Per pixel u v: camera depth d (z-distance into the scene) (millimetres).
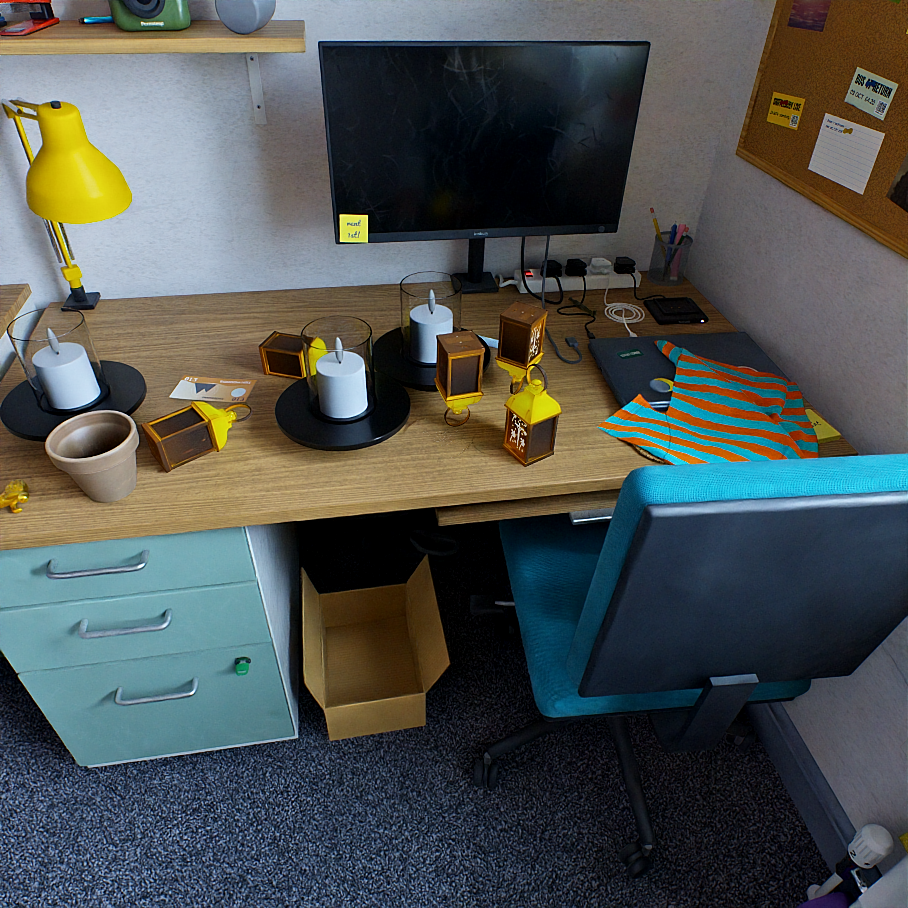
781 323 1313
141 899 1220
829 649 890
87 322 1348
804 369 1259
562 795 1383
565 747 1466
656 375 1205
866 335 1101
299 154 1342
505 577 1824
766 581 751
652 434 1095
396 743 1459
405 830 1323
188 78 1228
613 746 1466
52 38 998
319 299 1448
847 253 1126
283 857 1279
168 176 1326
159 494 971
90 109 1232
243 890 1235
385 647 1639
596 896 1246
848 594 790
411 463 1038
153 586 1046
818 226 1188
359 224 1214
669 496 657
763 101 1288
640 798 1280
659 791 1393
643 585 732
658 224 1567
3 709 1499
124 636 1108
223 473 1009
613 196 1261
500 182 1209
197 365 1236
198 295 1449
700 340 1306
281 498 971
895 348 1045
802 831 1338
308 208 1411
